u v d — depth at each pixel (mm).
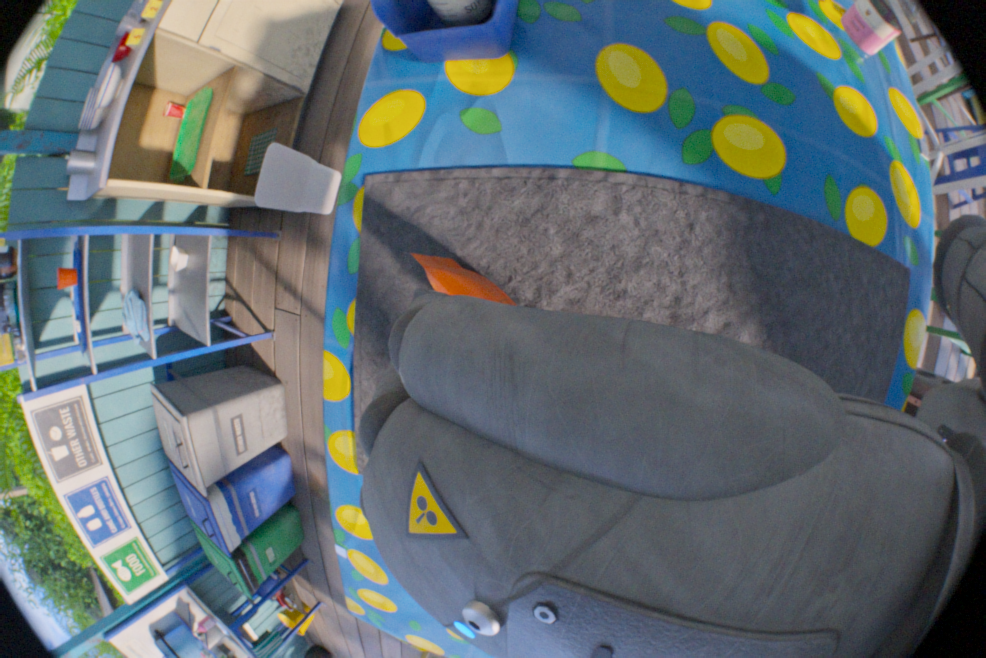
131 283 817
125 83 363
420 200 281
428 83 265
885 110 109
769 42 155
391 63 272
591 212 241
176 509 1146
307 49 946
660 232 228
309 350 1310
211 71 704
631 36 203
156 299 1052
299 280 1276
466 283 206
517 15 228
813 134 164
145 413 1019
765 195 196
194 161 795
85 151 432
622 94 219
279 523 1394
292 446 1462
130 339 890
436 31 201
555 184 246
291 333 1331
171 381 1030
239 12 575
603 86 222
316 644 2195
